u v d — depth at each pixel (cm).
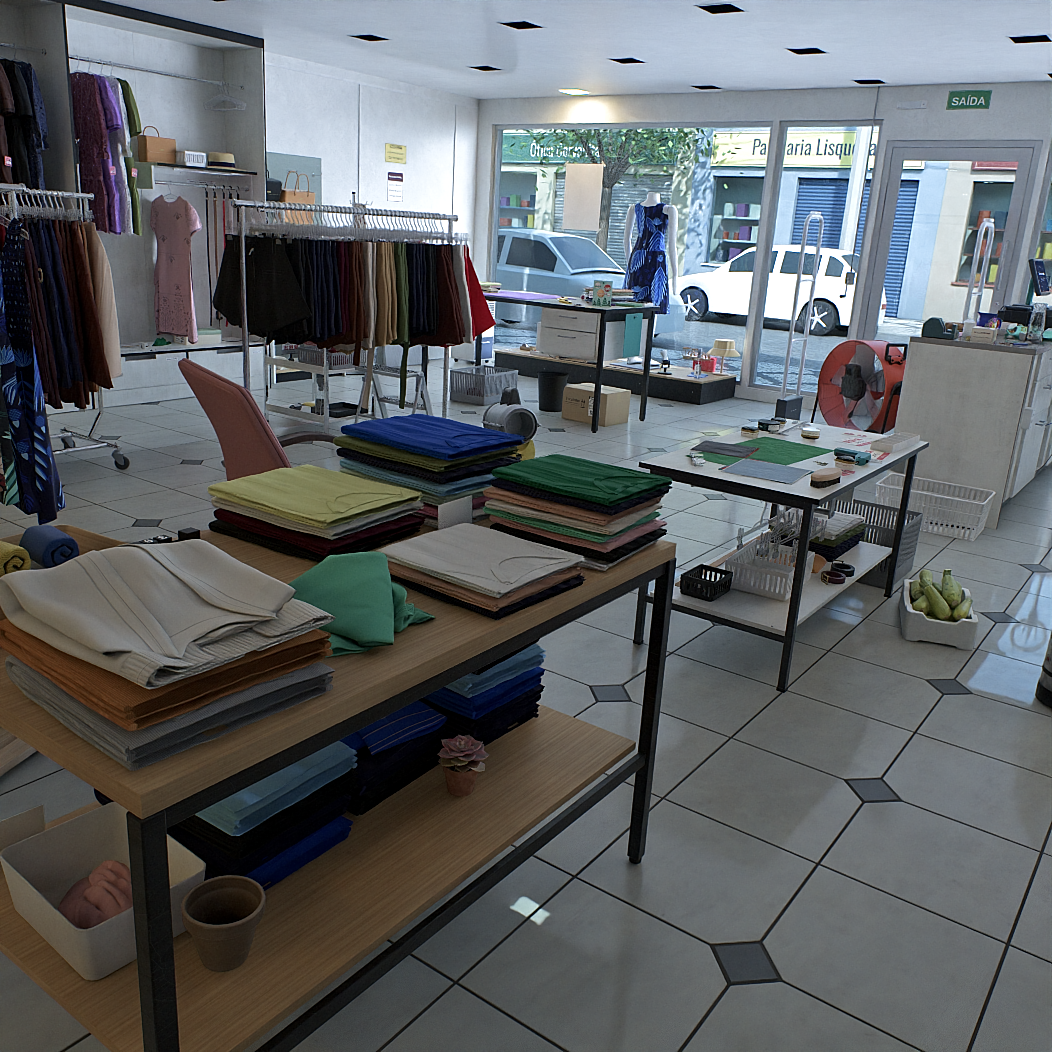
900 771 260.4
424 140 912.2
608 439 656.1
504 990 177.6
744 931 196.5
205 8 604.3
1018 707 301.9
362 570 144.2
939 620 344.6
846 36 573.2
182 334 708.5
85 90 614.8
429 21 602.6
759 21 547.9
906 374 506.7
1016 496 567.5
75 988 133.6
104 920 140.3
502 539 174.7
